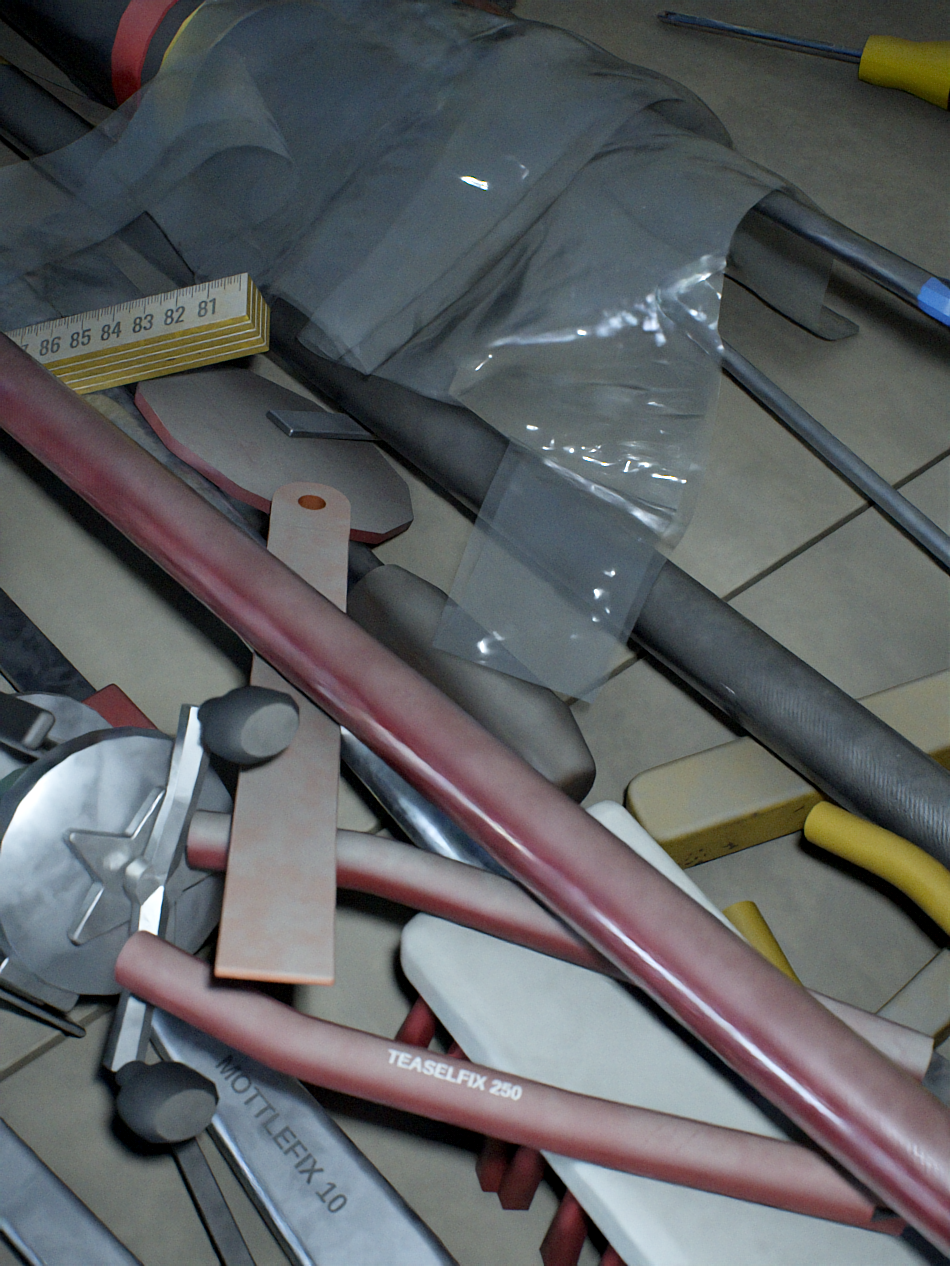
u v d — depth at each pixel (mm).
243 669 453
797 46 683
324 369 482
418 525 495
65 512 491
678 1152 288
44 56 666
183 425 439
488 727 404
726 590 483
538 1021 319
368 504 462
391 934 399
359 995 388
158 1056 375
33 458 506
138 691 446
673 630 408
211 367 488
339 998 387
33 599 467
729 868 417
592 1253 349
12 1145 341
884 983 397
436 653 418
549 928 319
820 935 405
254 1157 337
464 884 323
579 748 406
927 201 626
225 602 356
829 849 371
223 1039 305
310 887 302
